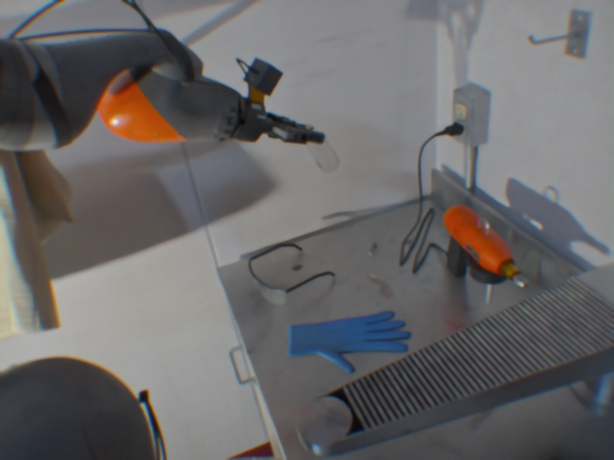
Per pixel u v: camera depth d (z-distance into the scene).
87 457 0.441
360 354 0.943
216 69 1.046
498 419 0.795
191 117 0.772
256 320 1.058
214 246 1.249
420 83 1.228
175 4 0.962
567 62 0.848
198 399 1.481
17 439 0.417
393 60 1.174
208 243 1.239
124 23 0.948
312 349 0.964
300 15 1.052
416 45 1.176
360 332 0.984
